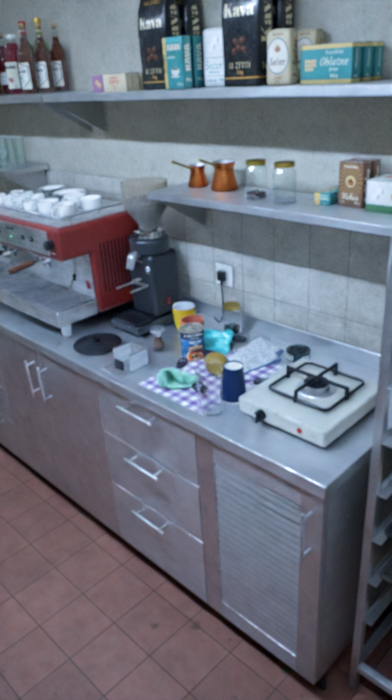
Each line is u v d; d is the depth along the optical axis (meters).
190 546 2.003
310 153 1.803
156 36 1.821
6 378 2.672
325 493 1.409
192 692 1.870
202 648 2.014
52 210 2.151
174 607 2.177
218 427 1.661
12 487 2.881
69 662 1.994
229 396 1.764
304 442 1.570
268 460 1.515
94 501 2.454
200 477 1.803
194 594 2.226
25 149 2.984
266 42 1.598
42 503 2.759
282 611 1.750
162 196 1.993
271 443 1.576
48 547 2.497
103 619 2.147
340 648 1.842
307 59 1.510
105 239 2.256
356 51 1.422
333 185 1.786
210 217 2.202
